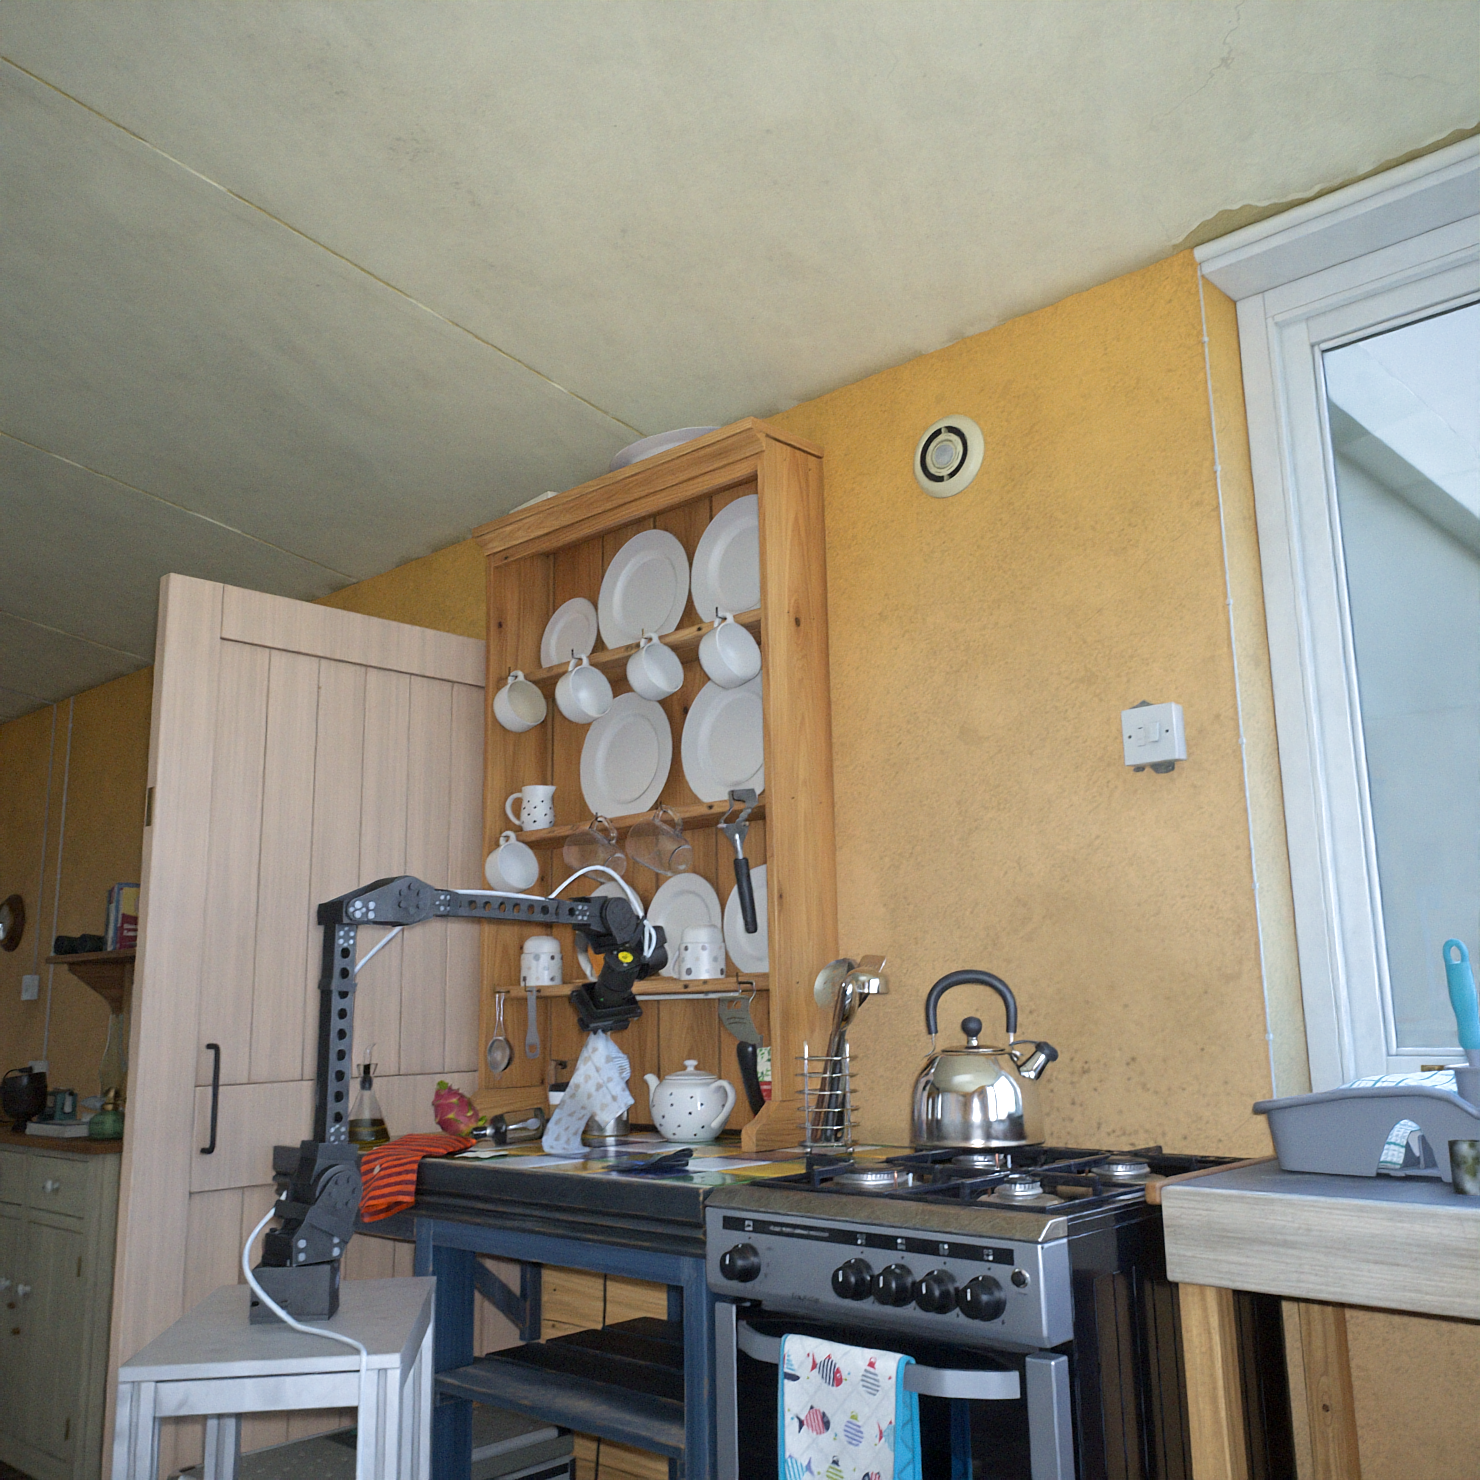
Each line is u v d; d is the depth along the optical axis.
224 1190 2.491
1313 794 2.064
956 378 2.467
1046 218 2.143
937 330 2.444
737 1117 2.575
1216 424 2.125
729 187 2.140
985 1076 1.990
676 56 1.899
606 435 2.897
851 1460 1.548
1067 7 1.764
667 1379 2.108
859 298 2.376
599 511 2.827
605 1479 2.685
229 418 2.971
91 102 2.087
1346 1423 1.773
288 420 2.956
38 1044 4.831
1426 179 1.949
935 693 2.410
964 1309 1.471
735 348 2.552
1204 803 2.050
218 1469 1.920
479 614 3.369
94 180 2.259
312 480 3.214
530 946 2.846
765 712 2.447
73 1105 4.123
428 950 2.878
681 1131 2.433
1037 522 2.311
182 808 2.527
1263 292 2.227
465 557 3.442
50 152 2.203
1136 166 2.020
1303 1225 1.493
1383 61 1.801
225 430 3.023
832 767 2.541
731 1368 1.748
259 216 2.301
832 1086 2.204
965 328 2.431
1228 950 1.995
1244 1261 1.531
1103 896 2.141
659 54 1.898
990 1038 2.244
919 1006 2.347
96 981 4.366
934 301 2.366
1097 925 2.142
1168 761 2.082
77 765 4.918
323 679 2.792
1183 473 2.141
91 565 3.826
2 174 2.266
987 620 2.355
